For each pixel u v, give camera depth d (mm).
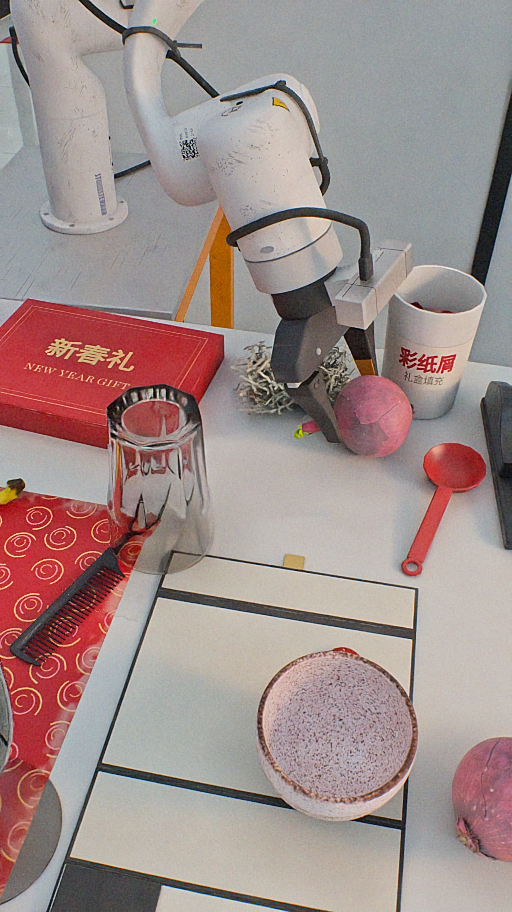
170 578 604
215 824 468
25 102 3763
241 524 650
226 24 1660
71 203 1054
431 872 453
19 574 606
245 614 581
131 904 431
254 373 757
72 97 957
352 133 1768
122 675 545
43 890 440
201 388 760
